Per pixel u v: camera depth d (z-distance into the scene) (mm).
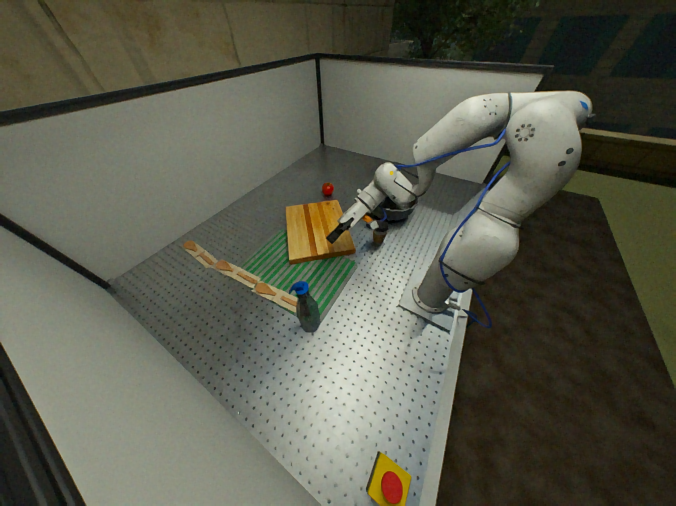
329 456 491
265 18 1000
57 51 575
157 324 707
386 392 573
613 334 1554
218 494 235
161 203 869
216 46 874
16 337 225
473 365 1423
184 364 624
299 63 1206
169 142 816
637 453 1142
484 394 1315
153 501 171
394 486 409
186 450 263
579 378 1370
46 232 640
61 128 594
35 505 99
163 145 804
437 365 615
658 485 1067
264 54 1058
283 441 509
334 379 594
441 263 479
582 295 1767
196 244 953
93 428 191
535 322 1617
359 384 585
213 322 709
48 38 558
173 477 209
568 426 1214
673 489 1059
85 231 710
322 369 611
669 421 1229
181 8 746
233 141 1036
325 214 1039
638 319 1628
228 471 292
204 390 557
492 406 1275
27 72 550
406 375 599
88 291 600
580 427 1211
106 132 668
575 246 2135
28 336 240
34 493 101
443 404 557
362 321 705
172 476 209
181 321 713
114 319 538
